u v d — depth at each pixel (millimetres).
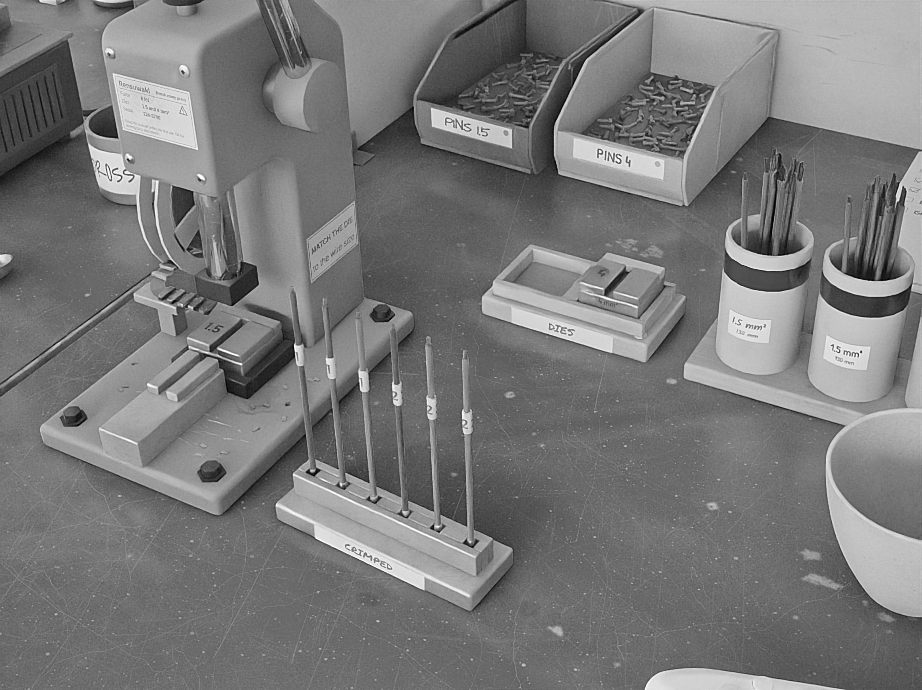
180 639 678
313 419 803
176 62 684
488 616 685
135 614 692
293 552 725
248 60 712
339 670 659
